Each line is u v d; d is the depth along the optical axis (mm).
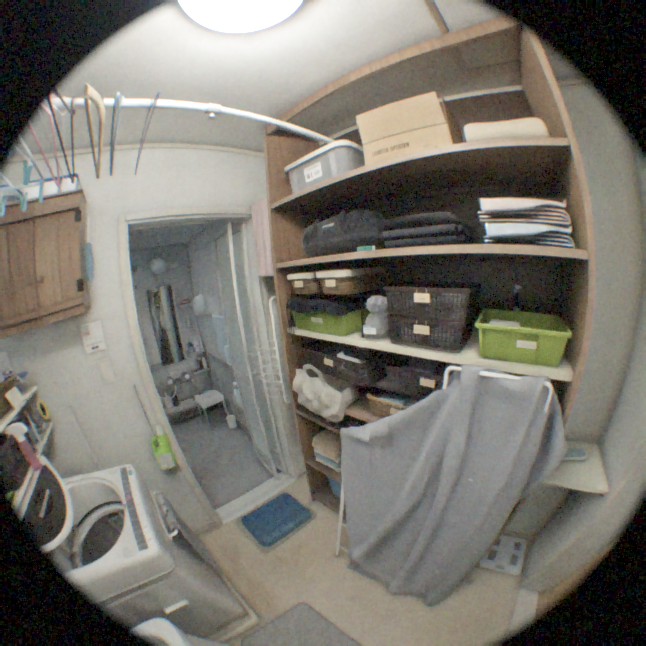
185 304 2482
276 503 1481
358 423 1074
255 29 284
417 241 682
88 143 493
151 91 420
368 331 873
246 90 618
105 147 587
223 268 1499
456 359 660
